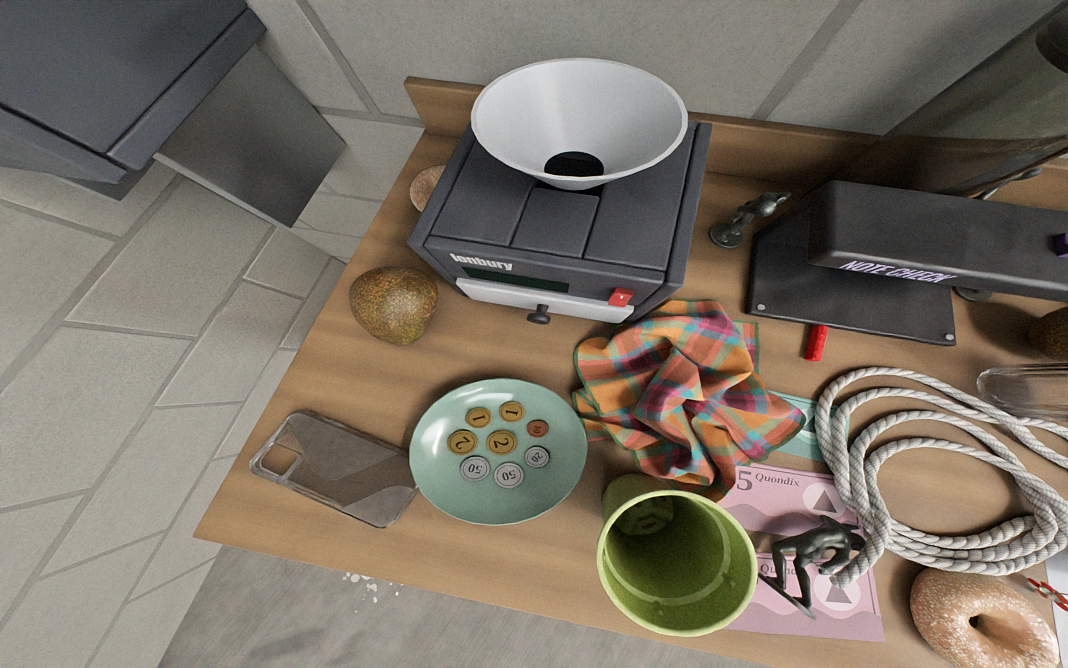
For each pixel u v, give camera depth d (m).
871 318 0.302
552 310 0.289
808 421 0.281
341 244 0.942
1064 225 0.232
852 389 0.291
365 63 0.325
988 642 0.217
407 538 0.254
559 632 0.931
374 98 0.368
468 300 0.320
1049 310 0.315
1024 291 0.230
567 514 0.259
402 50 0.304
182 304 0.714
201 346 0.775
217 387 0.841
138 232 0.613
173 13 0.242
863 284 0.314
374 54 0.313
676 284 0.186
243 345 0.876
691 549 0.219
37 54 0.193
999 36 0.218
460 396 0.274
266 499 0.263
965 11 0.208
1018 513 0.258
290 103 0.370
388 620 0.941
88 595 0.702
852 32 0.230
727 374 0.275
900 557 0.249
